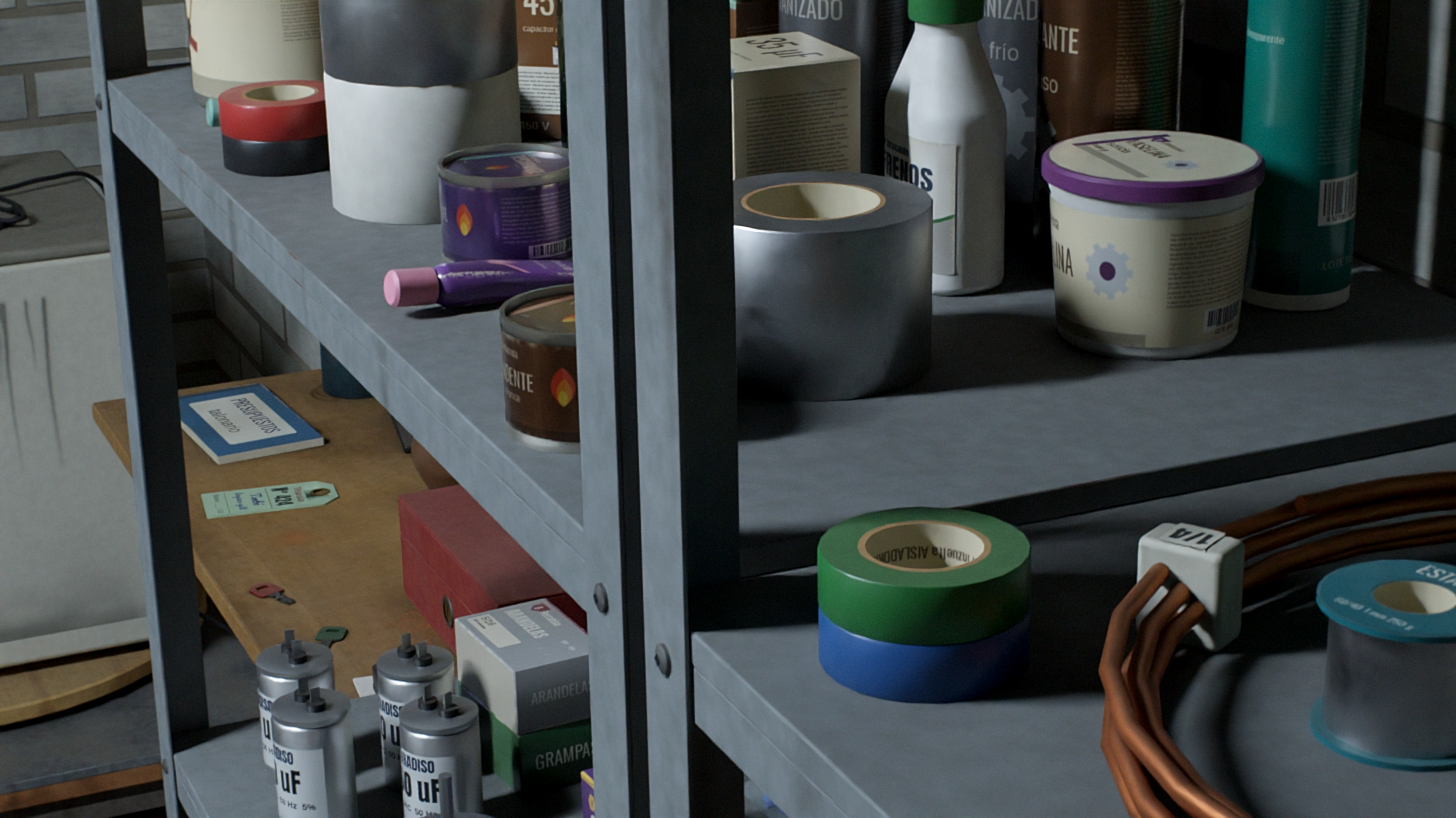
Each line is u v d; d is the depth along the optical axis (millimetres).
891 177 1203
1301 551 867
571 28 863
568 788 1748
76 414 3016
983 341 1131
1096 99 1167
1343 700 767
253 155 1414
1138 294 1092
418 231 1310
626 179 858
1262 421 1032
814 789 780
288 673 1723
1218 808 679
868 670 805
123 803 2992
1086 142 1135
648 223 827
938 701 802
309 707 1664
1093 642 842
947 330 1147
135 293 1729
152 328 1741
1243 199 1091
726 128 842
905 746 776
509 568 2048
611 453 891
